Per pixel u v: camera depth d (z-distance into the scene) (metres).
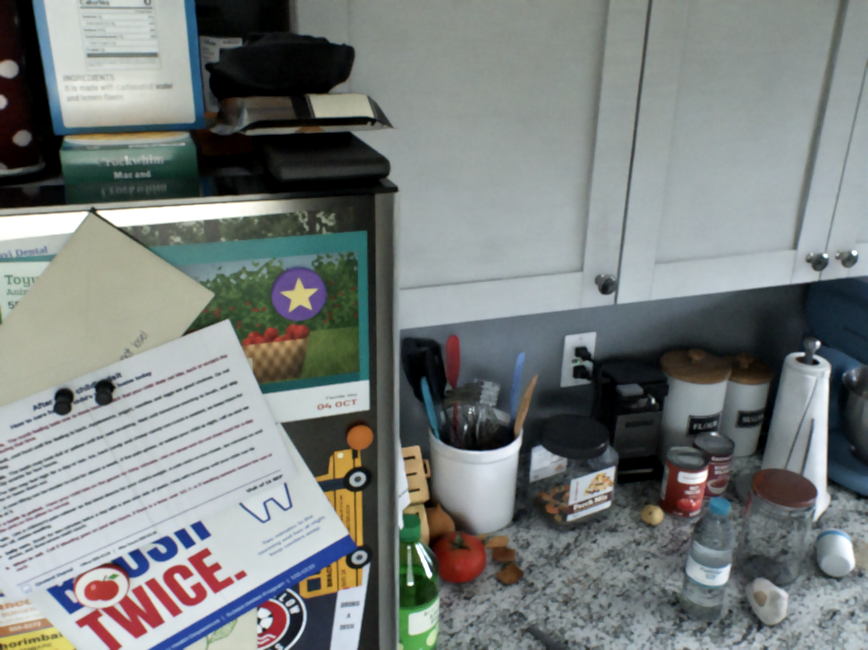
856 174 1.242
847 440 1.582
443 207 1.042
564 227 1.114
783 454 1.452
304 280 0.545
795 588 1.302
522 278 1.114
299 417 0.590
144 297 0.517
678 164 1.137
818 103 1.177
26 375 0.511
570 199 1.101
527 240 1.103
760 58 1.115
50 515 0.550
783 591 1.225
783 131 1.175
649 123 1.087
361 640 0.693
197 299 0.529
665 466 1.469
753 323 1.731
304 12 0.889
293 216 0.531
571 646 1.177
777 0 1.089
